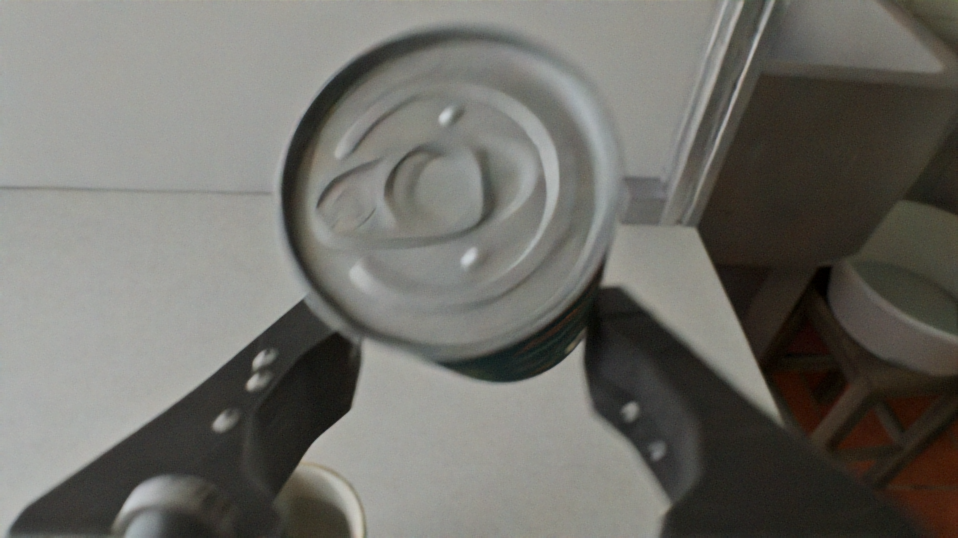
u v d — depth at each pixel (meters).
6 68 0.545
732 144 0.809
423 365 0.517
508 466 0.460
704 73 0.572
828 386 1.463
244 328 0.528
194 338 0.517
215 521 0.091
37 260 0.563
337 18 0.533
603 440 0.481
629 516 0.440
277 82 0.570
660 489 0.140
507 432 0.479
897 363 1.043
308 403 0.146
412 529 0.422
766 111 0.774
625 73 0.584
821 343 1.635
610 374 0.152
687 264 0.627
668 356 0.141
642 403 0.144
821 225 0.910
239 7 0.522
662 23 0.553
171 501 0.089
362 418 0.478
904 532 0.101
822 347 1.626
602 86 0.592
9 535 0.098
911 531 0.102
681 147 0.612
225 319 0.534
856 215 0.897
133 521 0.091
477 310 0.121
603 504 0.445
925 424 1.201
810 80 0.745
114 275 0.558
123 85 0.562
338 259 0.127
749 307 1.140
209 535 0.092
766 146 0.811
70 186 0.632
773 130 0.794
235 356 0.138
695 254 0.639
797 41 1.133
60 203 0.617
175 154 0.615
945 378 1.039
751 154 0.820
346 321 0.124
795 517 0.104
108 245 0.583
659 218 0.658
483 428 0.480
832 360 1.396
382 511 0.429
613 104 0.606
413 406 0.489
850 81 0.746
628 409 0.148
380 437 0.468
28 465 0.431
